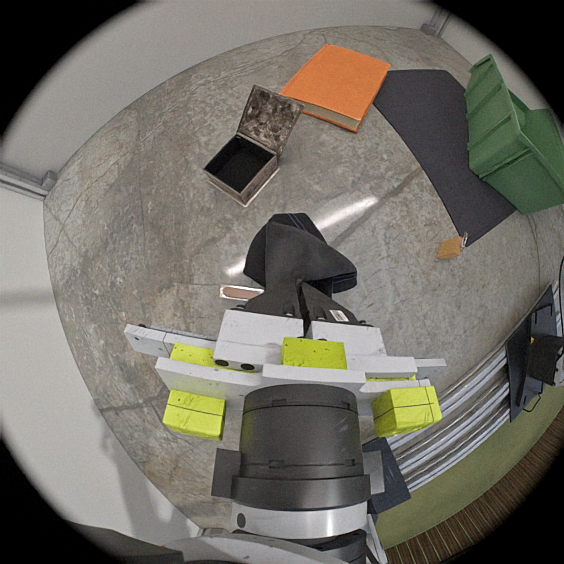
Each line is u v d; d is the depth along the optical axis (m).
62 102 0.192
